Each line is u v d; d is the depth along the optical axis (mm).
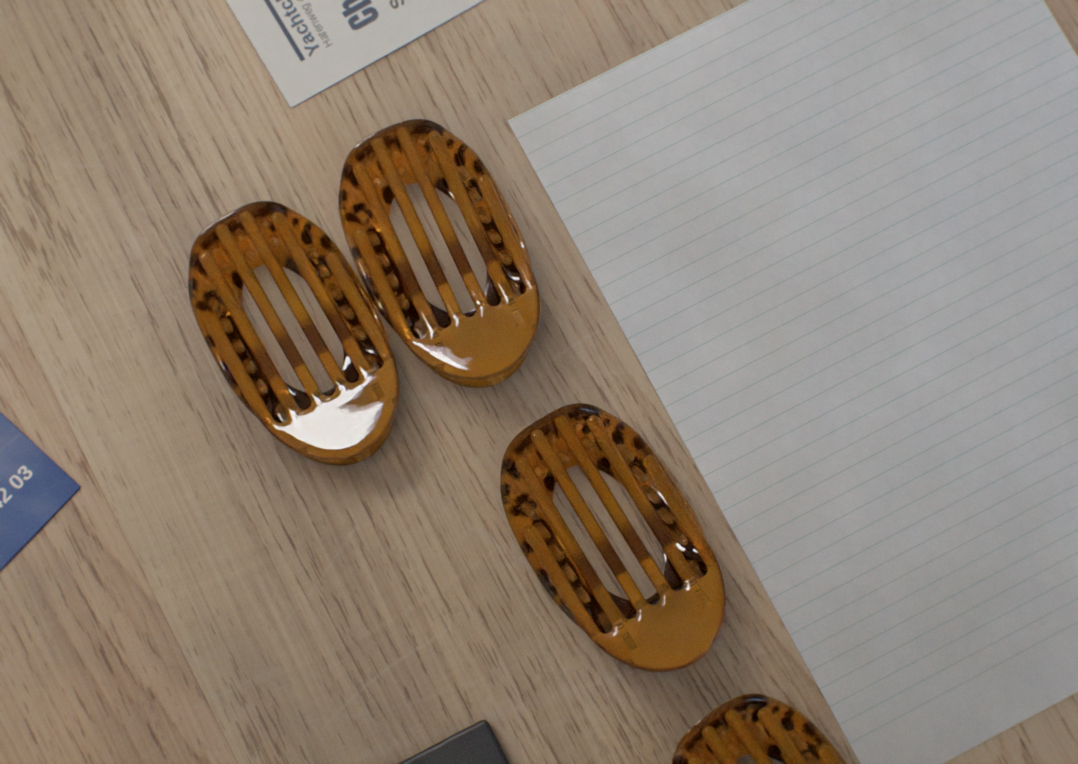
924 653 951
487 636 954
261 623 955
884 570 957
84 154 993
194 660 952
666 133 993
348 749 945
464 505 964
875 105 995
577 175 990
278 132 994
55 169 992
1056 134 992
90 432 971
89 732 947
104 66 1000
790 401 971
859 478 965
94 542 962
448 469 967
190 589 958
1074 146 991
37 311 980
